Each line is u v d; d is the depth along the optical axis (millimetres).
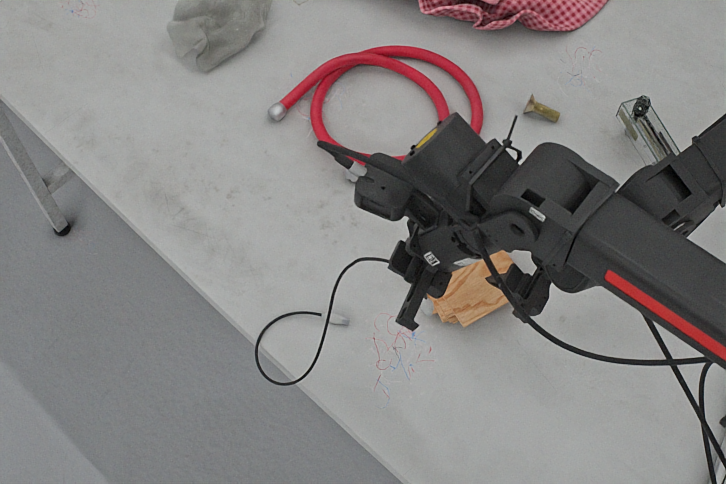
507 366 1060
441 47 1281
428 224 776
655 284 605
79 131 1206
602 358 781
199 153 1191
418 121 1220
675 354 1069
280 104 1204
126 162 1183
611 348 1071
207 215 1148
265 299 1095
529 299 950
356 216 1150
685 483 995
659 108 1239
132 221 1142
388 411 1032
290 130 1210
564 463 1006
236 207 1154
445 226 753
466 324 1054
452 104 1234
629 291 631
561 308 1095
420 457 1007
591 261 636
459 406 1036
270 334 1074
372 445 1013
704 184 819
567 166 645
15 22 1297
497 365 1060
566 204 639
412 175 720
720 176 810
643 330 1083
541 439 1019
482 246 720
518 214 643
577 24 1300
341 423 1035
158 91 1238
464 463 1005
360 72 1258
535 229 643
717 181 814
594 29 1304
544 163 648
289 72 1256
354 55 1232
